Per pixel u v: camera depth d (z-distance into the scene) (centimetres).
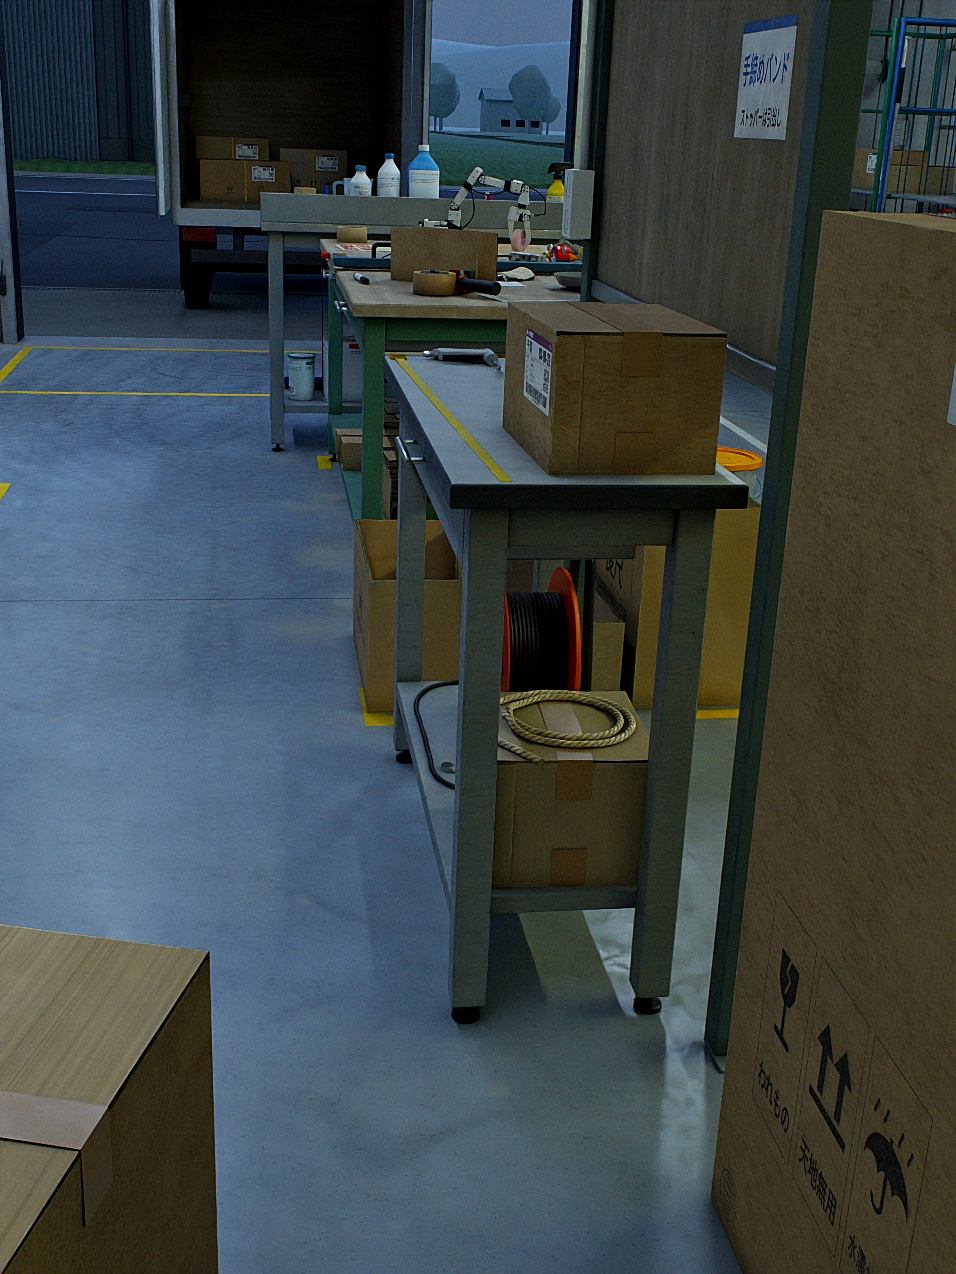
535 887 208.4
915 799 118.8
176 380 691.1
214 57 1029.7
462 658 189.2
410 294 365.4
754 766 186.1
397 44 922.6
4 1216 98.9
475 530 181.5
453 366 260.4
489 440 200.9
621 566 329.8
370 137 1062.9
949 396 112.1
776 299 178.3
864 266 127.4
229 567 410.1
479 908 200.1
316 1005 209.7
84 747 291.2
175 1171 127.5
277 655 344.9
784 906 149.2
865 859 128.9
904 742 120.7
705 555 187.1
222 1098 189.2
